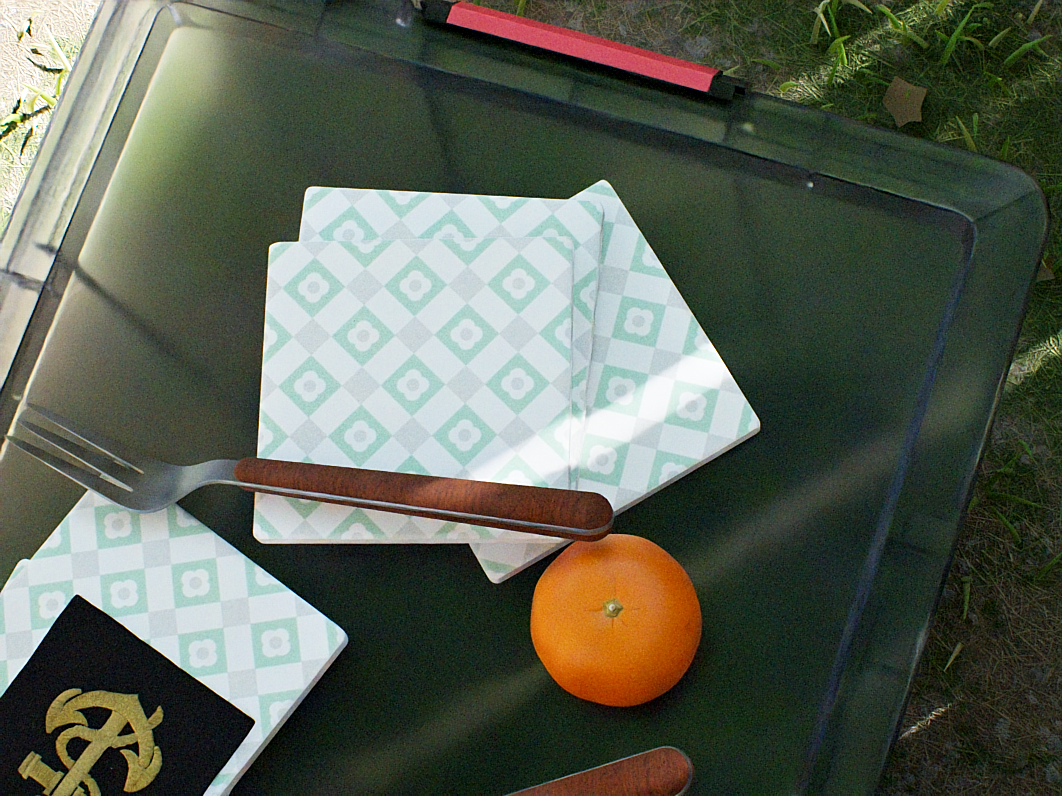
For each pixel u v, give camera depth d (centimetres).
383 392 72.2
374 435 71.8
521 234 73.8
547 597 68.9
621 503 71.9
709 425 72.2
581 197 74.9
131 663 71.2
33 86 108.1
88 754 70.2
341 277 73.4
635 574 68.4
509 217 74.1
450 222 74.3
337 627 71.2
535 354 71.9
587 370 72.4
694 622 69.0
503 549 71.9
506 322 72.3
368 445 71.7
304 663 70.9
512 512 68.3
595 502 67.8
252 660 71.0
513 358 71.9
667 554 69.8
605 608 68.2
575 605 68.4
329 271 73.5
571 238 73.6
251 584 71.9
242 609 71.6
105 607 72.0
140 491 72.7
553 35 76.5
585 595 68.4
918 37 104.6
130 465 73.5
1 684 71.4
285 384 72.6
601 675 68.1
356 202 74.9
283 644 71.1
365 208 74.8
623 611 68.1
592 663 68.0
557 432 71.1
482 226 74.1
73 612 71.9
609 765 63.4
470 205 74.3
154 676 71.0
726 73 105.4
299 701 70.9
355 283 73.3
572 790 63.6
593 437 72.6
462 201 74.4
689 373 72.8
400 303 72.9
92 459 73.0
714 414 72.3
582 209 73.8
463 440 71.4
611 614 68.1
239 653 71.2
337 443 71.9
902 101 104.0
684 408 72.5
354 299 73.1
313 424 72.1
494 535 70.5
